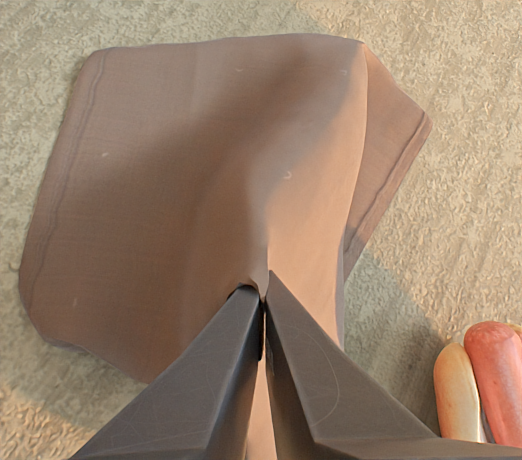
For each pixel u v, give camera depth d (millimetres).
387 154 217
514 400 159
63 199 183
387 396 72
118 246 180
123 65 198
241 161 150
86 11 209
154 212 187
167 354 159
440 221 215
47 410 163
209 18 222
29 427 161
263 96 198
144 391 73
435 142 227
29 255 174
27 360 166
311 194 141
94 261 174
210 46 205
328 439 64
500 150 234
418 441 60
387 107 221
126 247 180
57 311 160
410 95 233
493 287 211
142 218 186
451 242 213
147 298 171
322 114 165
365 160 214
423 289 204
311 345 85
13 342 167
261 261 110
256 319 101
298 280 135
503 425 161
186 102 202
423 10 251
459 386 162
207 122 201
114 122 195
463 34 251
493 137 235
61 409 164
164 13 217
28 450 159
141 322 166
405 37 243
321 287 156
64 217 181
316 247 143
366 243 203
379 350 192
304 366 79
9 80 193
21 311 170
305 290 142
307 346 85
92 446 63
